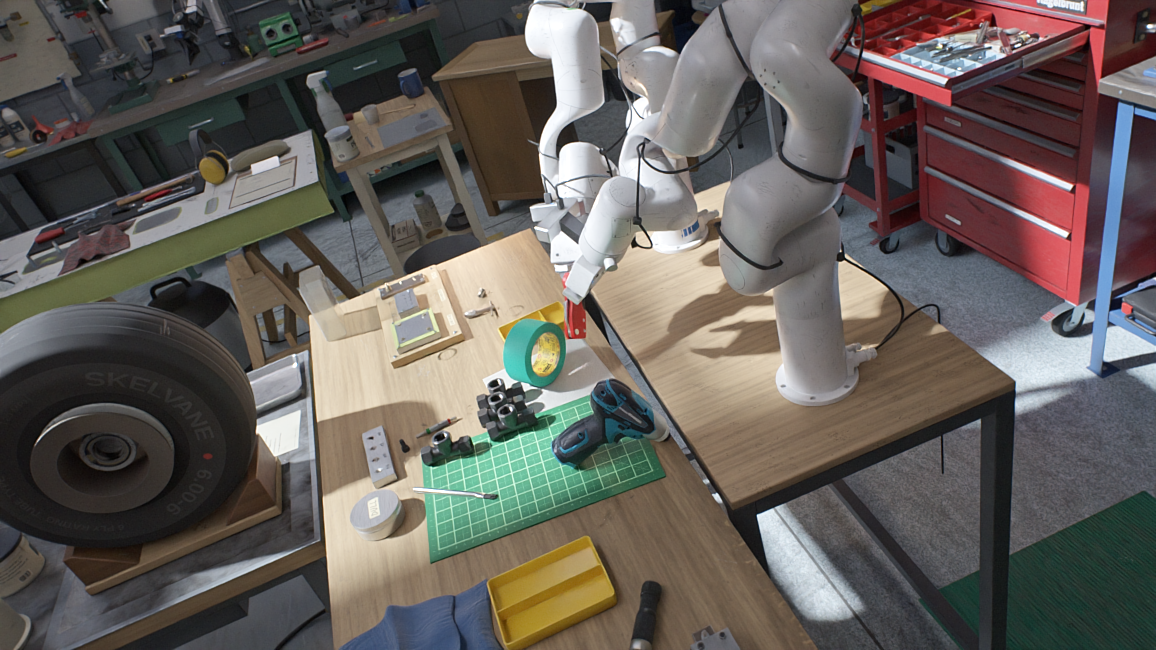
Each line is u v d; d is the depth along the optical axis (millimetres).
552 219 1276
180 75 4384
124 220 2909
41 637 1382
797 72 873
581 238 1259
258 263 2824
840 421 1212
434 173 4872
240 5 4516
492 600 1066
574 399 1391
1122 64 1956
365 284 3930
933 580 1927
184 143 4757
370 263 4104
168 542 1461
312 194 2779
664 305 1575
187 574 1412
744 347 1409
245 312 2893
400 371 1602
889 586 1943
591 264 1277
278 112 4836
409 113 3224
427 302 1758
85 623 1381
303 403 1748
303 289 4062
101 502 1323
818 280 1144
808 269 1138
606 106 5028
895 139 3277
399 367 1614
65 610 1420
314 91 3192
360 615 1133
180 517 1407
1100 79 1877
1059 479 2061
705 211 1770
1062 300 2581
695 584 1032
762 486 1151
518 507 1216
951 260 2892
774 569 2061
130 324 1272
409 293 1769
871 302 1418
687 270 1654
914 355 1284
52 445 1252
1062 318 2401
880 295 1427
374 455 1384
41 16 4239
